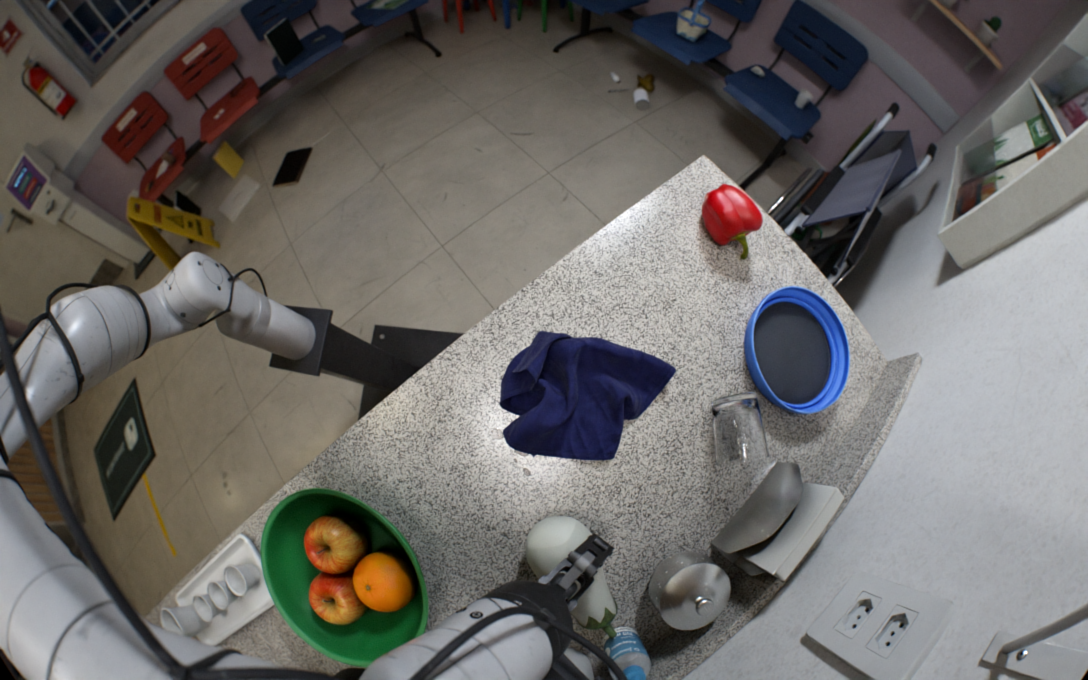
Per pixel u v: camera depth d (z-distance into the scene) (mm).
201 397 1289
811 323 455
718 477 402
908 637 117
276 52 1271
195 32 972
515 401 429
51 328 112
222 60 1206
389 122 1726
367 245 1500
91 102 685
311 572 346
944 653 82
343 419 1285
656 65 1871
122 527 1020
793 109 1228
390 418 424
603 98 1759
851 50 939
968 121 635
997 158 327
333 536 318
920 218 688
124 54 695
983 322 272
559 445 415
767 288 473
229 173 1618
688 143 1670
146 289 1468
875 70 945
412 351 1352
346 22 1666
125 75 784
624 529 387
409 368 1154
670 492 398
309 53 1387
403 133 1695
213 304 367
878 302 648
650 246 489
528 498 398
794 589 280
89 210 963
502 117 1712
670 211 507
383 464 407
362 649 290
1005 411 172
